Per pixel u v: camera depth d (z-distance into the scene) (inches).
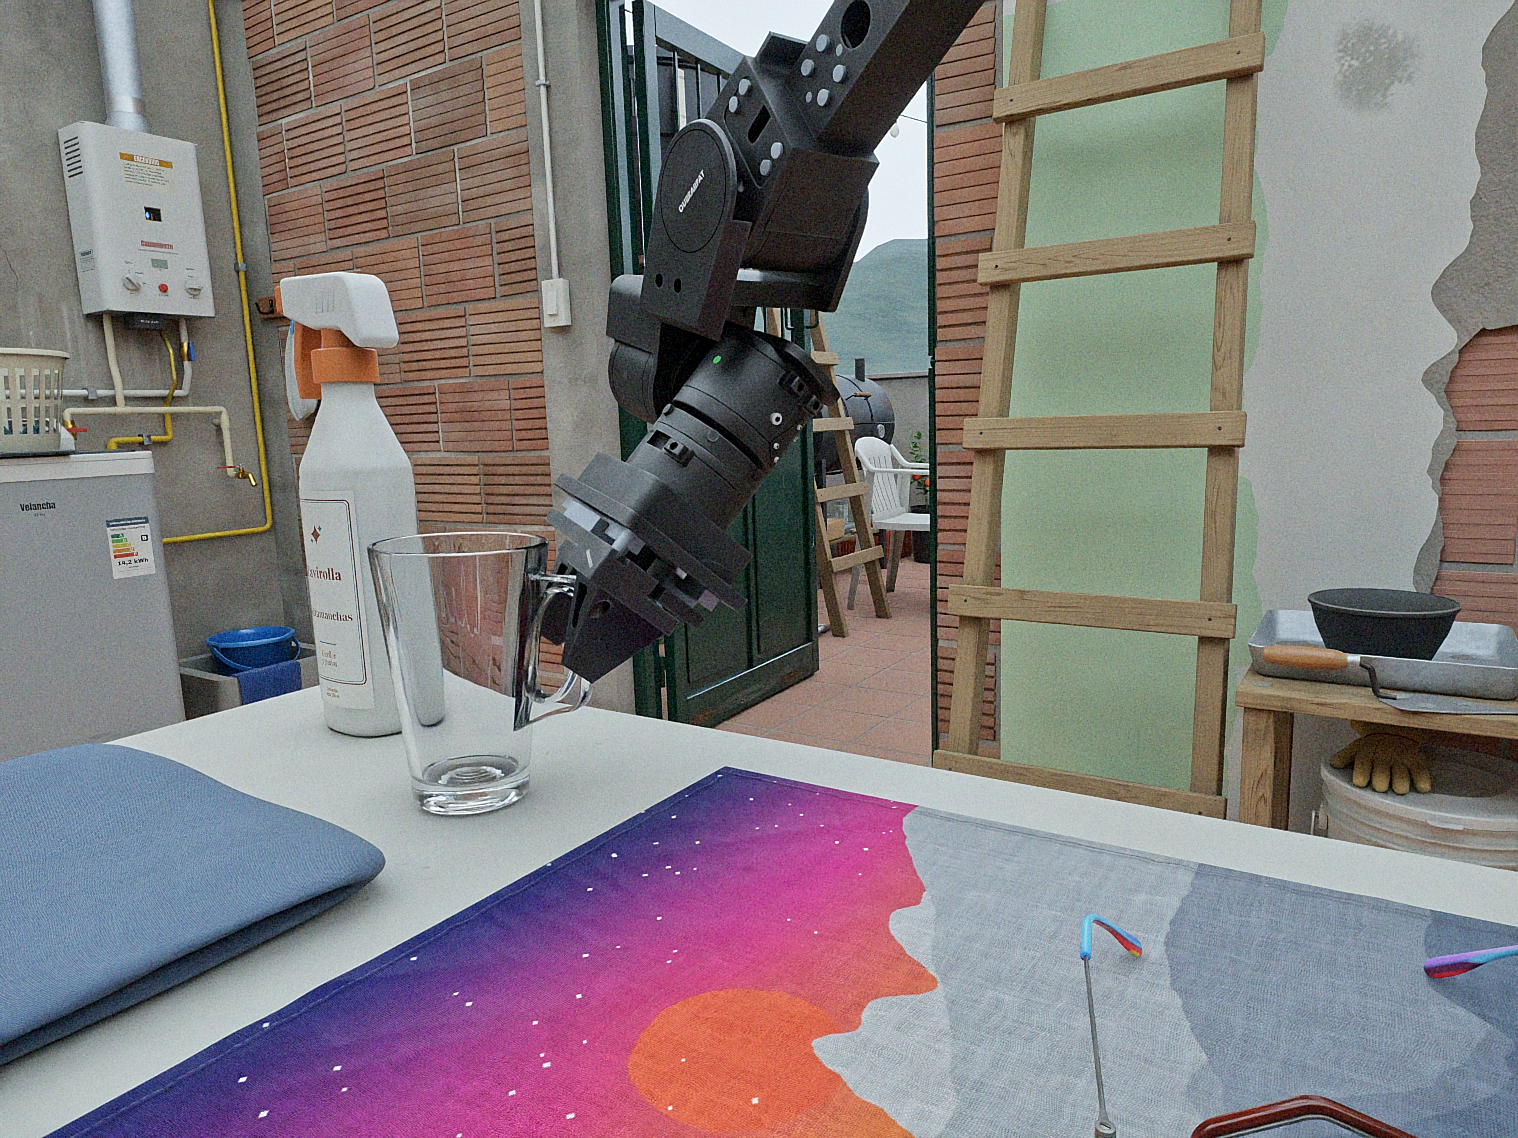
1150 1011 11.16
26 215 111.49
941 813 16.83
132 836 16.11
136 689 99.48
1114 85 64.93
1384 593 61.82
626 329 19.15
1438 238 61.06
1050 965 12.15
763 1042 10.85
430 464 117.67
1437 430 62.55
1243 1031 10.75
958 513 81.90
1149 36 68.13
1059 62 71.57
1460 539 63.19
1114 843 15.53
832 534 210.98
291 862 14.13
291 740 22.19
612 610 15.82
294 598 137.97
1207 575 60.91
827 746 109.30
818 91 14.85
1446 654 61.07
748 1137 9.43
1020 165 69.13
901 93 14.83
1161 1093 9.83
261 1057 10.88
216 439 130.81
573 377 103.07
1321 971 11.82
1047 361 75.25
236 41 126.07
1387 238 62.48
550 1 97.31
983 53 75.21
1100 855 15.06
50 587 92.59
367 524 21.40
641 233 153.89
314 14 116.92
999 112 69.18
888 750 107.47
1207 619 59.89
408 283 114.92
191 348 123.53
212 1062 10.83
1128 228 70.70
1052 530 76.99
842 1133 9.44
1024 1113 9.62
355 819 17.56
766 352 17.18
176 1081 10.54
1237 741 71.87
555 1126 9.65
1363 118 62.23
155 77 122.08
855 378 224.04
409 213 113.05
